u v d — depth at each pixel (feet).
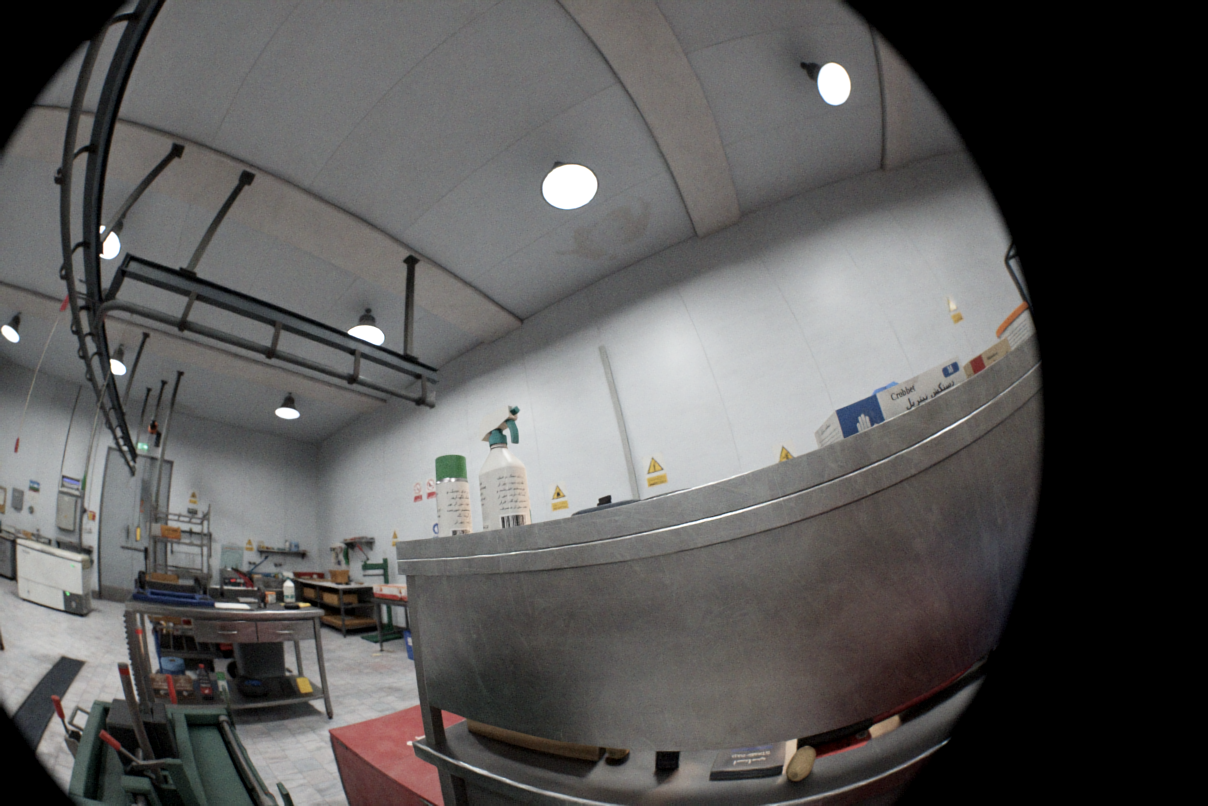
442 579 1.843
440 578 1.855
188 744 1.150
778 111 4.321
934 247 2.927
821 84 2.249
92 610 7.499
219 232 7.576
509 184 8.200
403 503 17.223
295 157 6.221
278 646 7.546
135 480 14.309
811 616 0.694
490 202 8.773
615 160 7.321
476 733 1.746
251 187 6.404
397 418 19.094
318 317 12.584
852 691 0.449
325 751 4.304
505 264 11.286
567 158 7.370
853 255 5.643
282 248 9.005
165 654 5.892
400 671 10.036
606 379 11.363
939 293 3.162
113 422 13.574
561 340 12.914
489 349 15.394
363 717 6.186
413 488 16.899
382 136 6.308
